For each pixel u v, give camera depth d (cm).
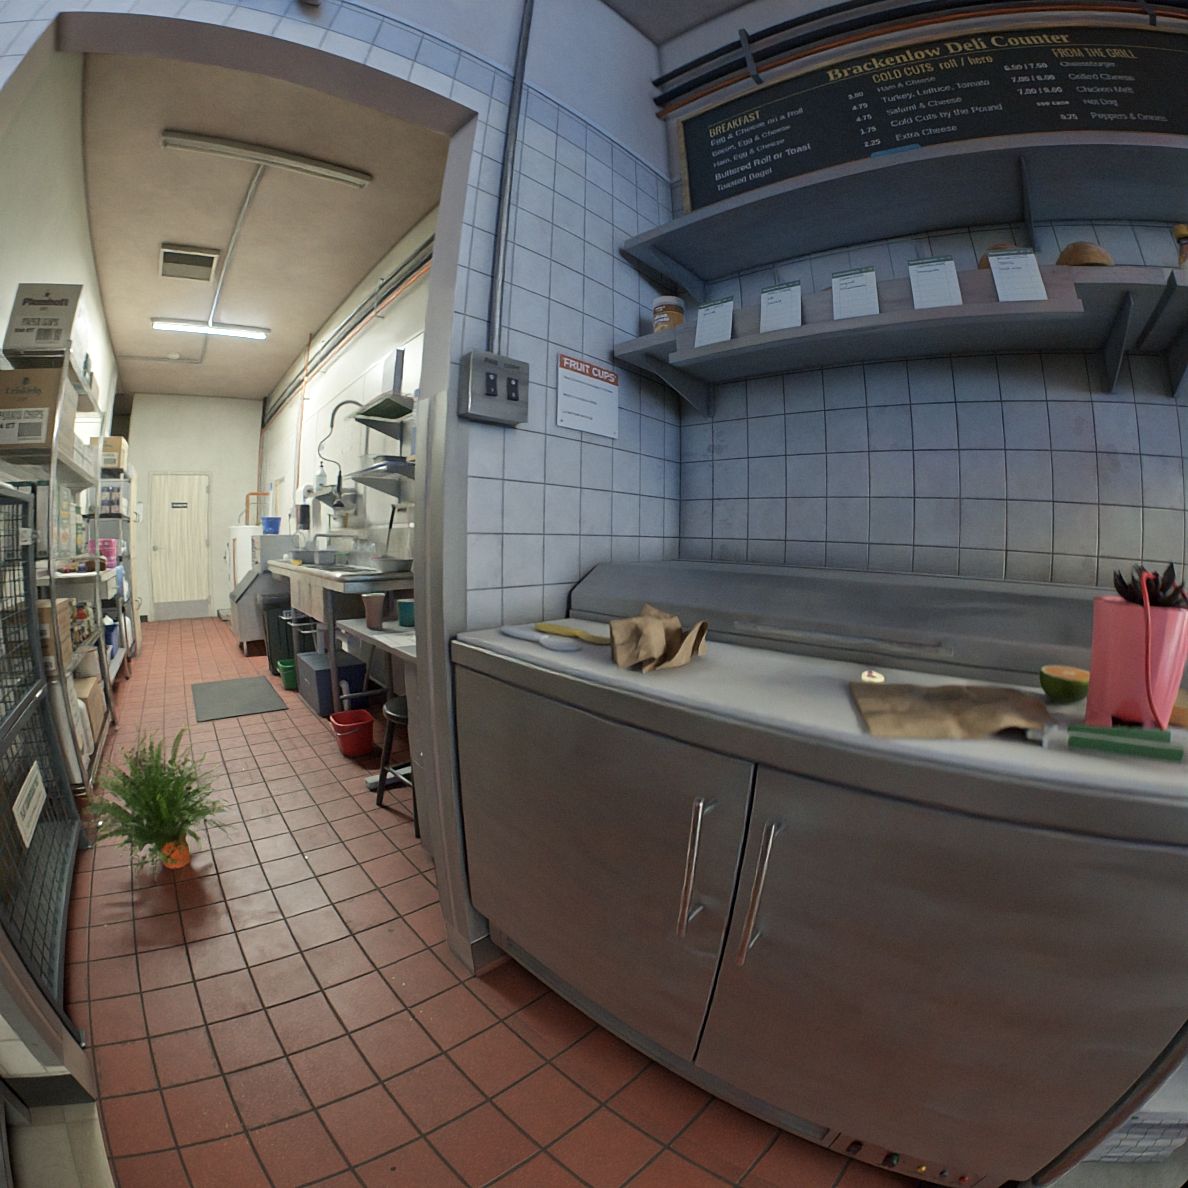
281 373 512.4
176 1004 63.4
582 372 109.3
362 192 216.8
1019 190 55.1
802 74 89.0
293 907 111.8
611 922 64.2
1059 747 29.8
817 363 105.6
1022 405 74.8
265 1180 30.3
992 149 48.1
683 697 54.7
